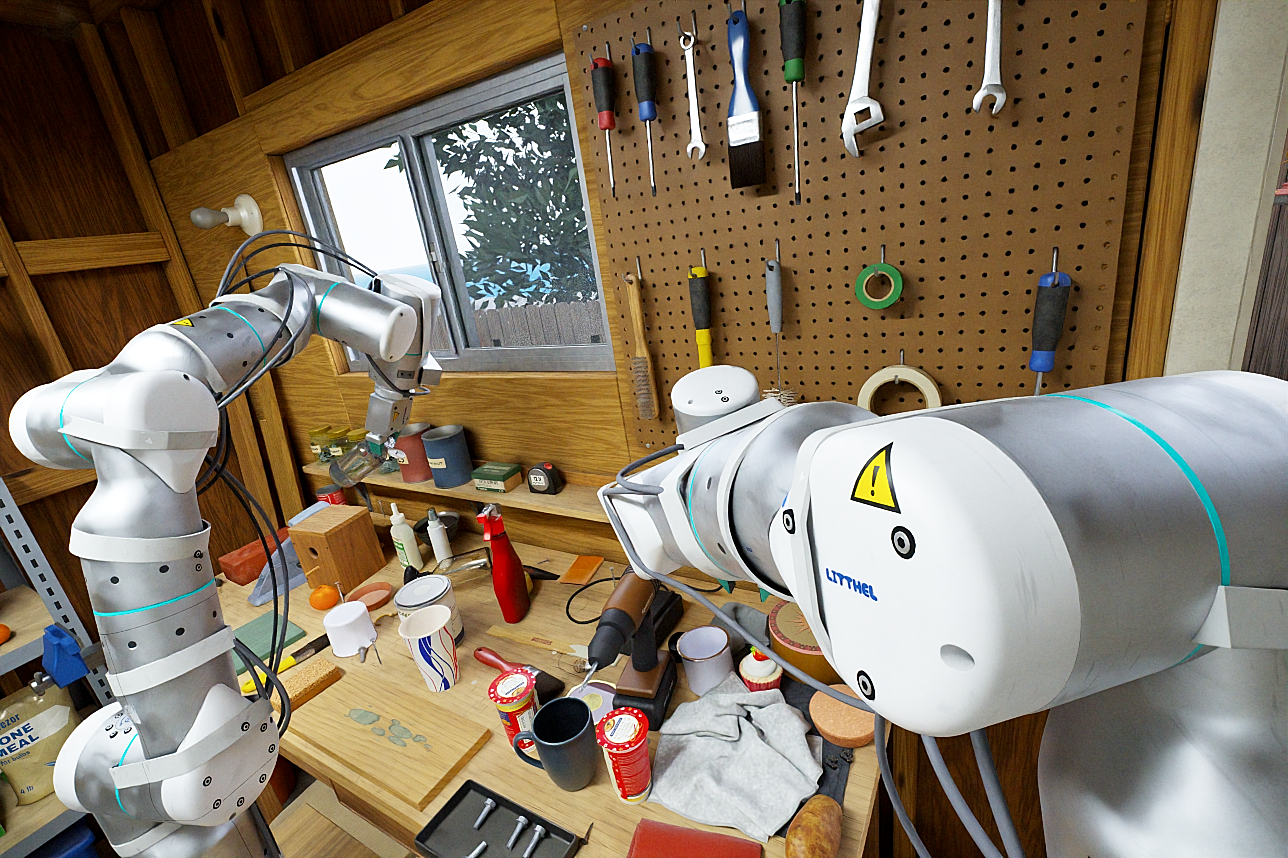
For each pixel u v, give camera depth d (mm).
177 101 1721
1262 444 178
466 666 1088
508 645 1129
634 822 754
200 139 1619
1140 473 165
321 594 1328
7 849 1289
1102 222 689
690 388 644
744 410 603
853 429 191
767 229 892
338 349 1698
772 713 842
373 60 1202
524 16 997
